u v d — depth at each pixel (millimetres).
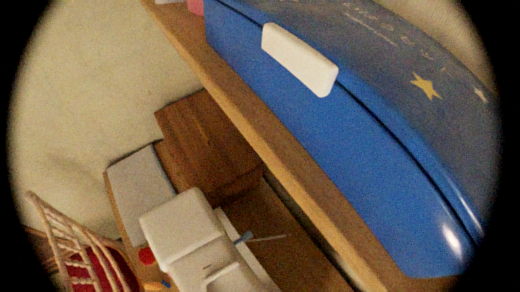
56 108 350
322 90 69
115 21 323
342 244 87
